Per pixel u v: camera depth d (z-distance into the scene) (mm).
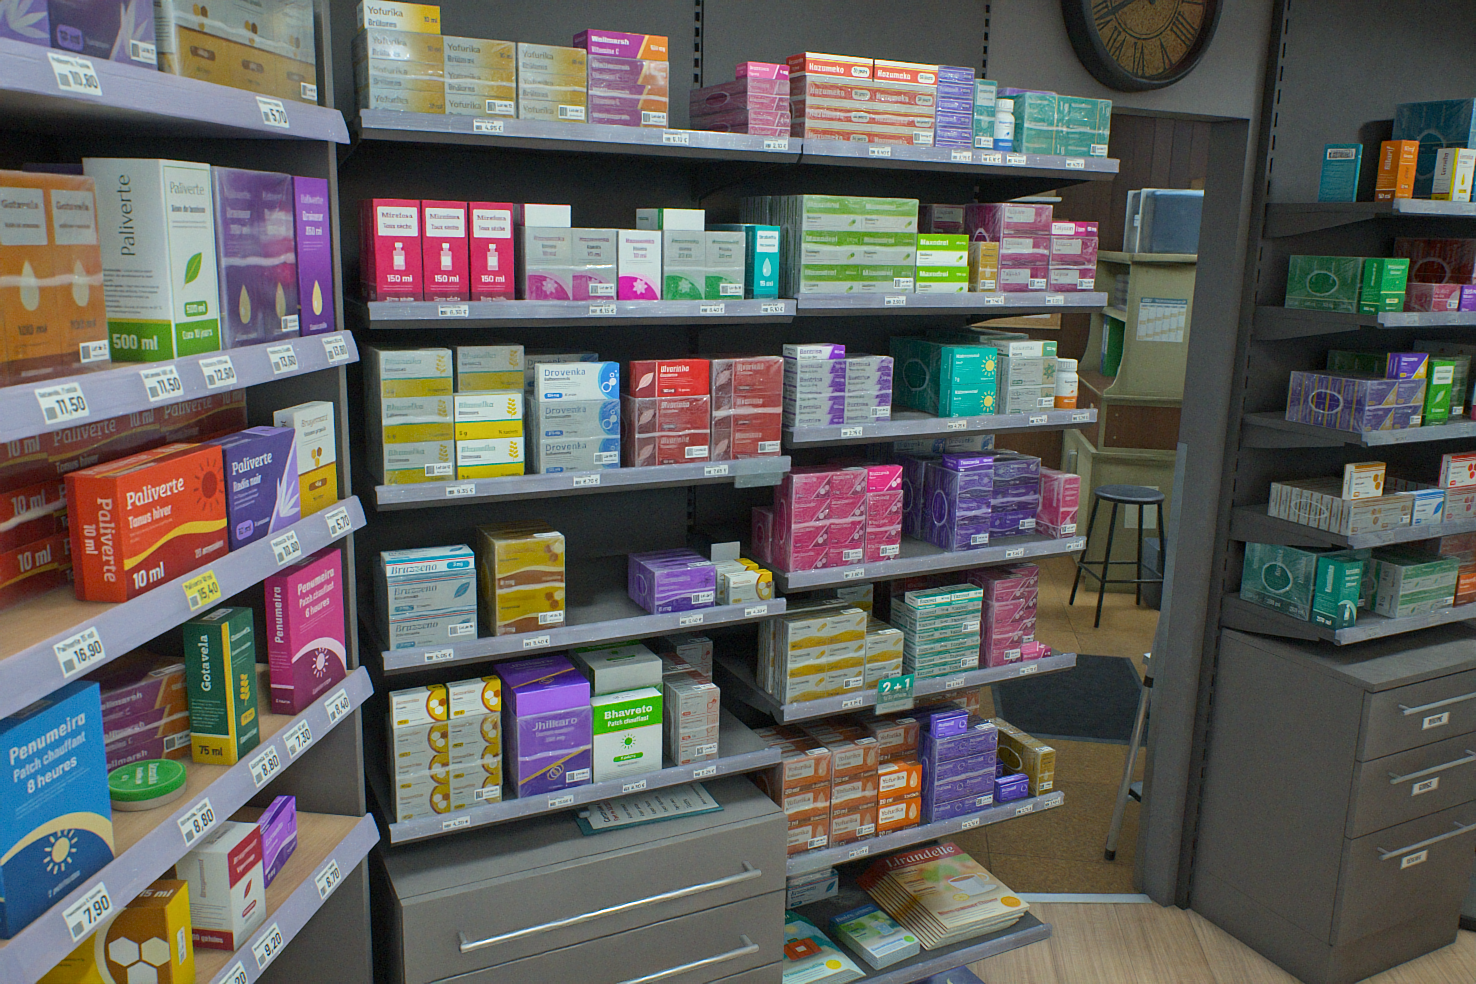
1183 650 2948
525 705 1711
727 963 1893
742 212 1934
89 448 1139
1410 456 3133
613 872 1761
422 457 1570
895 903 2340
